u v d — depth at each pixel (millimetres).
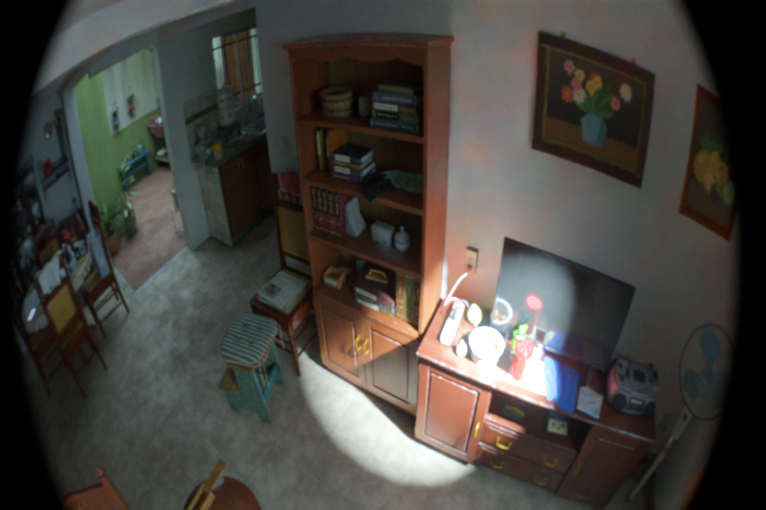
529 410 1745
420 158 1860
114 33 965
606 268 1504
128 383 2447
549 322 1566
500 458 1813
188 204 3778
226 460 2058
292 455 2125
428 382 1860
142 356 2699
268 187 4256
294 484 1971
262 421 2311
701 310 1170
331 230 2091
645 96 1052
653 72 996
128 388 2407
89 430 1992
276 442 2192
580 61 1203
